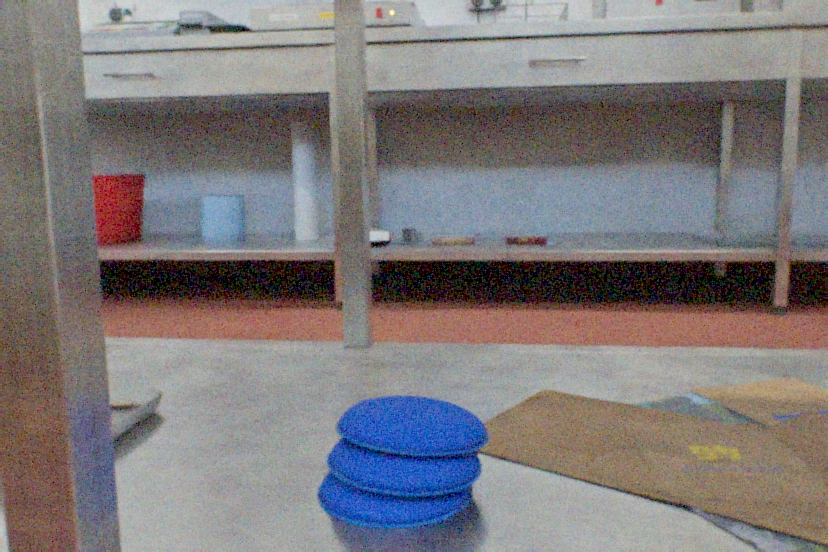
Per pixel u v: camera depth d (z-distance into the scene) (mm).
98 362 346
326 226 3005
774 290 2149
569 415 736
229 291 2733
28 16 296
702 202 2799
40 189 306
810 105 2699
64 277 319
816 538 486
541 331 1989
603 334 1943
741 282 2773
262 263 3059
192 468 623
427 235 2806
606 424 709
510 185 2883
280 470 617
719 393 800
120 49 2268
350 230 1017
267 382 875
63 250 318
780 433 673
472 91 2207
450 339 1911
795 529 498
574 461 623
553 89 2183
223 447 670
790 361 936
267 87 2254
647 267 2857
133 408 778
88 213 337
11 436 325
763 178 2758
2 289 315
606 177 2831
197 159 3034
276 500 560
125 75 2265
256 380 884
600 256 2196
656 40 2088
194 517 535
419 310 2311
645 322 2085
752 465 605
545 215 2883
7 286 315
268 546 492
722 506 534
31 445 325
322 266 3027
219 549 489
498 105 2707
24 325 316
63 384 320
